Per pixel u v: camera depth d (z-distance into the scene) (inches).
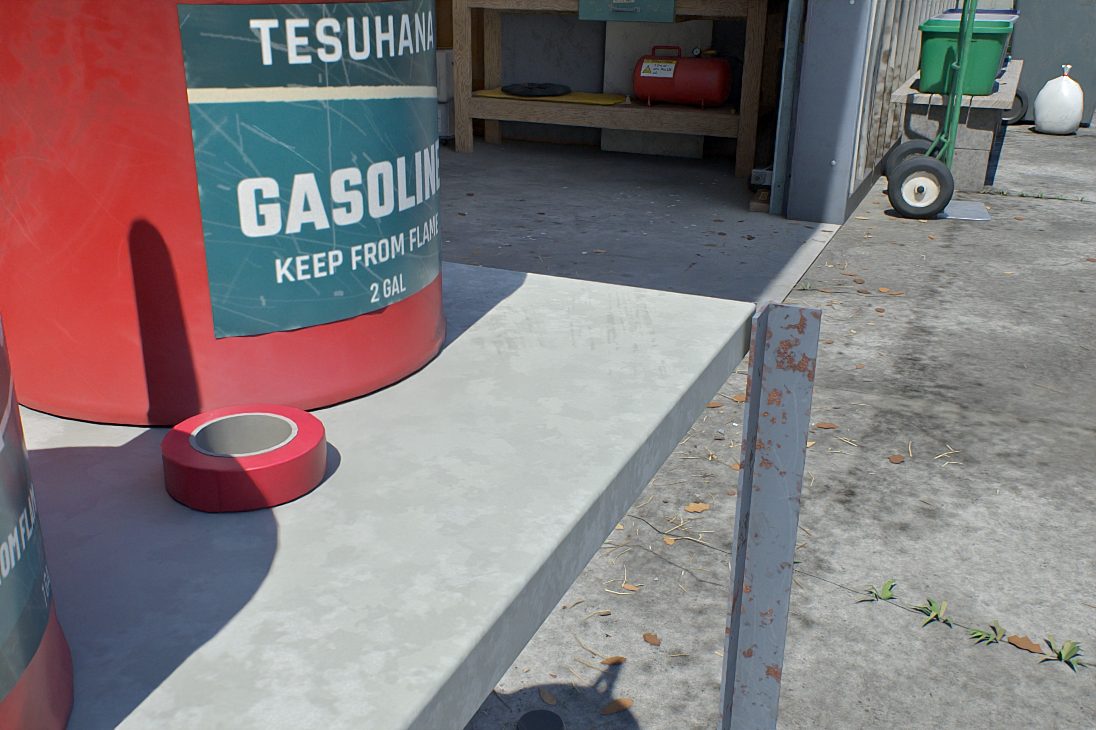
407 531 15.60
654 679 63.30
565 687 62.50
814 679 63.53
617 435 18.80
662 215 176.51
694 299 26.32
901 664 65.01
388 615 13.62
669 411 20.06
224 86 17.05
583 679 63.08
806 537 78.99
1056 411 101.65
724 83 206.54
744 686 30.12
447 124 235.09
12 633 10.27
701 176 208.11
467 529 15.67
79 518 15.87
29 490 11.02
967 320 126.85
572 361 22.20
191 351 18.45
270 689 12.24
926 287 139.39
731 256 152.82
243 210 17.82
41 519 15.83
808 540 78.59
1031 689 63.04
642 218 174.34
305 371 19.33
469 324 24.34
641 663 64.70
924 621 69.24
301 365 19.25
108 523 15.73
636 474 18.64
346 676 12.47
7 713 10.25
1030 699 62.20
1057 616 70.04
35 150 17.37
